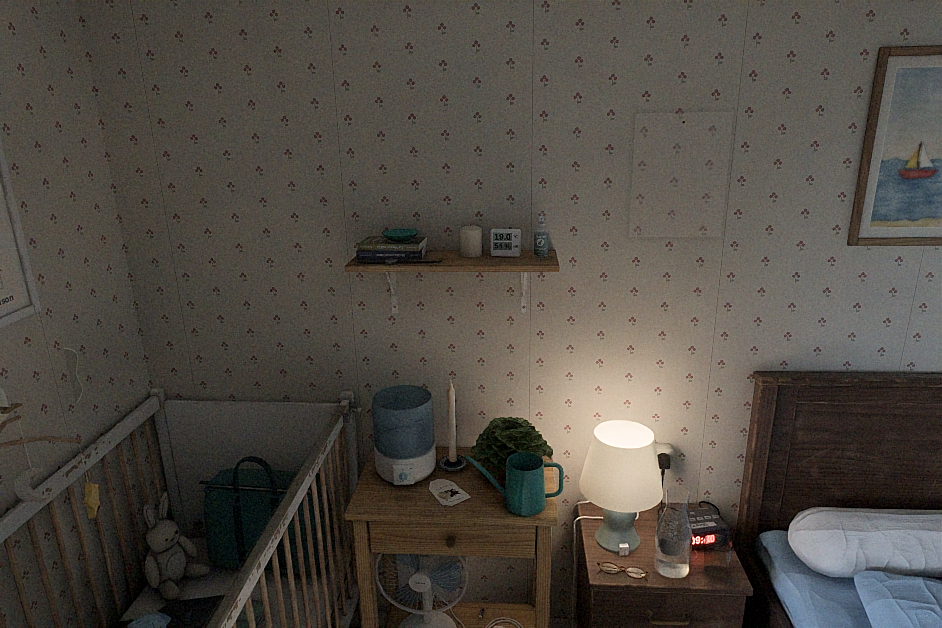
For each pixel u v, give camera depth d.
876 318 1.822
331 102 1.750
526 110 1.719
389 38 1.689
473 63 1.693
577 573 2.166
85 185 1.752
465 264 1.682
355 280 1.903
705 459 1.999
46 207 1.608
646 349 1.902
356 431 2.061
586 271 1.843
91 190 1.776
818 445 1.911
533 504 1.665
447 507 1.717
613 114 1.706
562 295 1.870
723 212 1.763
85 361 1.755
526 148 1.750
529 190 1.784
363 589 1.797
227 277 1.930
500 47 1.676
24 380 1.539
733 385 1.917
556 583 2.185
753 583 1.960
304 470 1.598
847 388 1.842
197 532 2.190
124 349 1.928
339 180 1.815
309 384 2.021
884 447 1.897
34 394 1.571
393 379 1.994
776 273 1.804
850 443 1.901
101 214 1.819
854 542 1.731
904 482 1.927
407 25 1.676
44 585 1.565
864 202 1.719
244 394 2.049
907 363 1.856
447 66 1.700
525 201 1.794
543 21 1.649
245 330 1.980
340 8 1.675
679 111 1.691
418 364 1.972
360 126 1.764
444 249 1.854
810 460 1.928
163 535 1.864
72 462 1.655
